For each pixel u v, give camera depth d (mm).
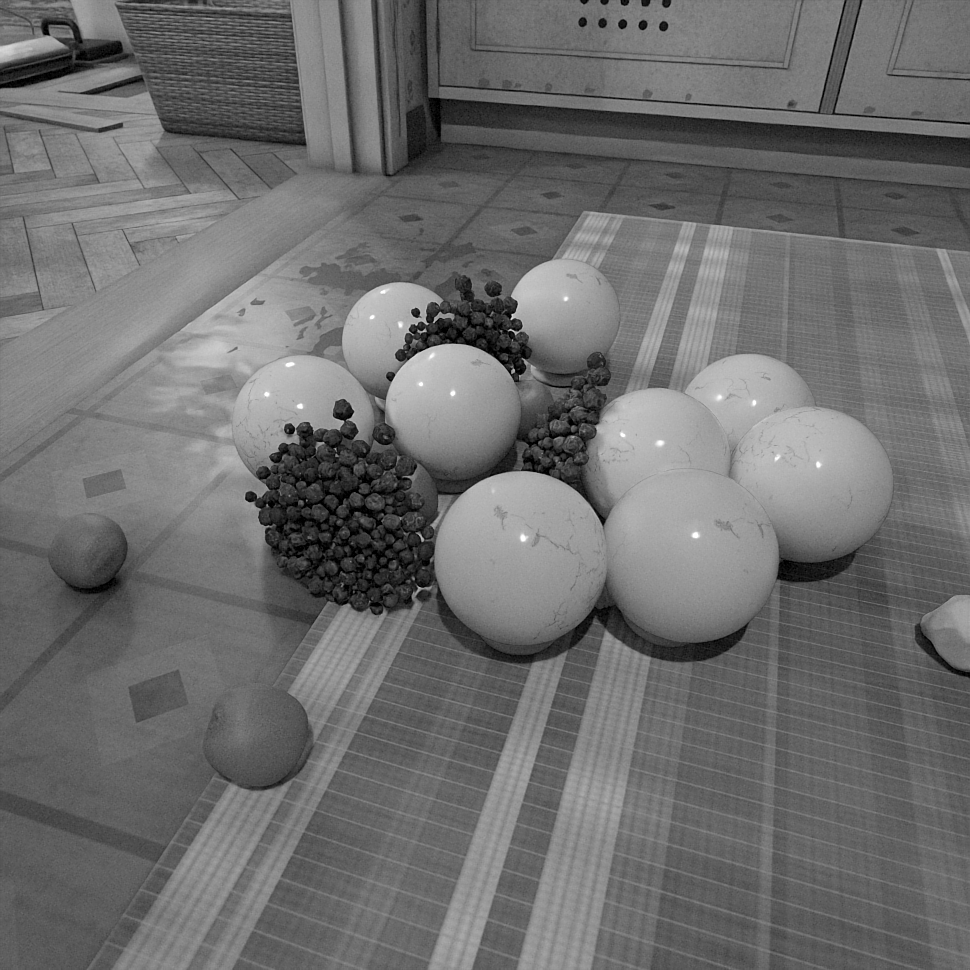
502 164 1322
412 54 1282
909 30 1106
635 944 353
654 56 1214
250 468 561
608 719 447
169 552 559
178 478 627
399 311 640
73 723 446
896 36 1114
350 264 972
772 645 491
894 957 349
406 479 500
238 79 1361
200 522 585
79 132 1471
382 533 500
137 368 767
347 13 1137
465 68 1306
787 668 477
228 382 747
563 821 399
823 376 759
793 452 483
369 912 363
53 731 441
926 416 703
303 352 795
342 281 931
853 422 494
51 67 1861
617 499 514
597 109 1282
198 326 840
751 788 414
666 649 488
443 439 554
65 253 1000
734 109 1224
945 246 1036
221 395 728
